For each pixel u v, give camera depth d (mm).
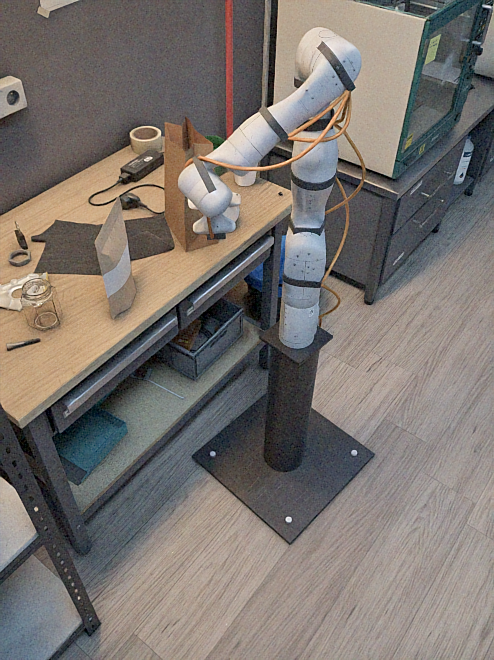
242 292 2558
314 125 1154
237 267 1650
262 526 1829
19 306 1398
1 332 1346
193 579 1715
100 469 1722
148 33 1796
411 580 1721
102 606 1661
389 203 2159
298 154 1192
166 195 1572
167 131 1436
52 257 1528
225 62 2140
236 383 2214
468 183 2979
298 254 1332
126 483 1924
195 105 2114
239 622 1636
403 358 2310
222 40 2074
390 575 1730
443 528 1832
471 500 1898
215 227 1292
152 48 1835
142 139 1933
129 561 1749
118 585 1701
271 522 1824
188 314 1600
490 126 2819
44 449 1361
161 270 1501
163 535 1805
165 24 1834
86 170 1818
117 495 1894
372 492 1913
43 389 1236
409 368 2275
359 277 2475
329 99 1075
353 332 2403
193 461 1983
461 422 2106
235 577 1721
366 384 2219
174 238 1592
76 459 1739
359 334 2395
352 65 1046
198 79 2065
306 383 1635
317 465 1963
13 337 1336
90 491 1674
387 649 1594
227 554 1767
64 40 1578
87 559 1751
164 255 1542
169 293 1443
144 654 1578
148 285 1462
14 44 1472
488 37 2662
